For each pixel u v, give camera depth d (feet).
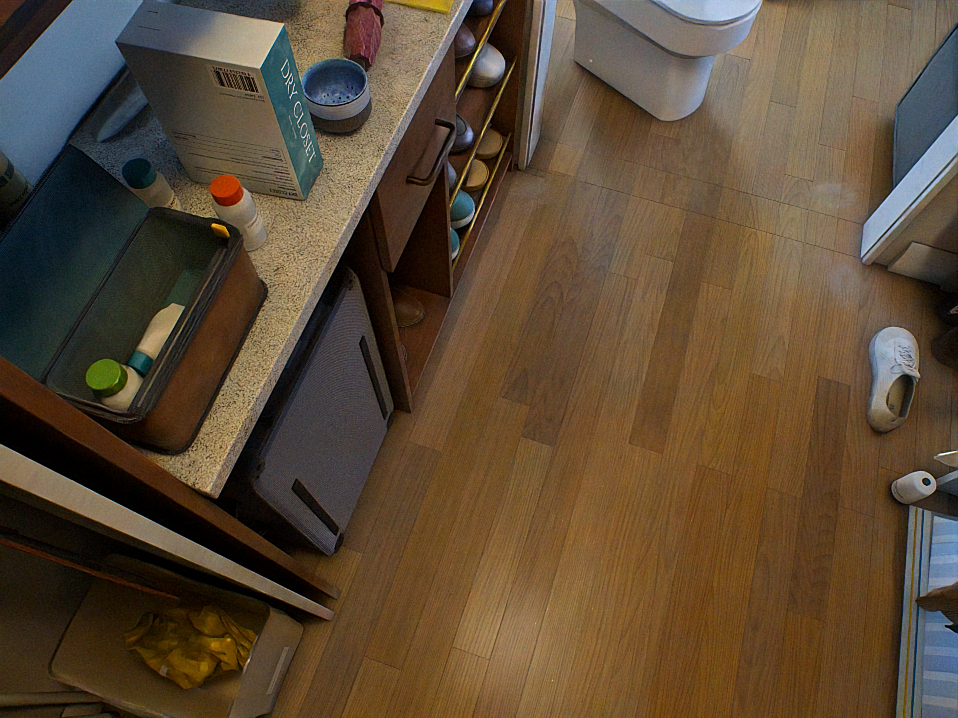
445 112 3.491
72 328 1.998
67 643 3.587
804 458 5.202
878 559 4.882
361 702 4.412
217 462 2.193
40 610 3.550
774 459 5.194
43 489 1.484
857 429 5.315
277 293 2.472
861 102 6.862
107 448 1.690
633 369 5.499
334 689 4.441
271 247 2.559
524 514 4.970
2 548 3.149
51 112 2.647
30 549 1.626
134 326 2.293
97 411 1.901
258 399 2.313
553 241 6.027
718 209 6.224
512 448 5.187
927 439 5.292
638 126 6.644
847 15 7.438
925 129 5.856
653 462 5.163
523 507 4.992
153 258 2.295
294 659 4.514
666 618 4.678
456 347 5.550
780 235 6.113
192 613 3.851
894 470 5.176
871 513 5.027
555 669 4.523
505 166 6.053
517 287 5.811
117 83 2.910
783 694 4.485
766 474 5.141
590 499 5.029
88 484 2.715
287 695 4.420
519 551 4.854
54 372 1.981
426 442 5.193
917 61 7.148
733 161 6.478
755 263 5.974
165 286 2.397
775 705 4.455
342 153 2.765
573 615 4.674
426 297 5.448
